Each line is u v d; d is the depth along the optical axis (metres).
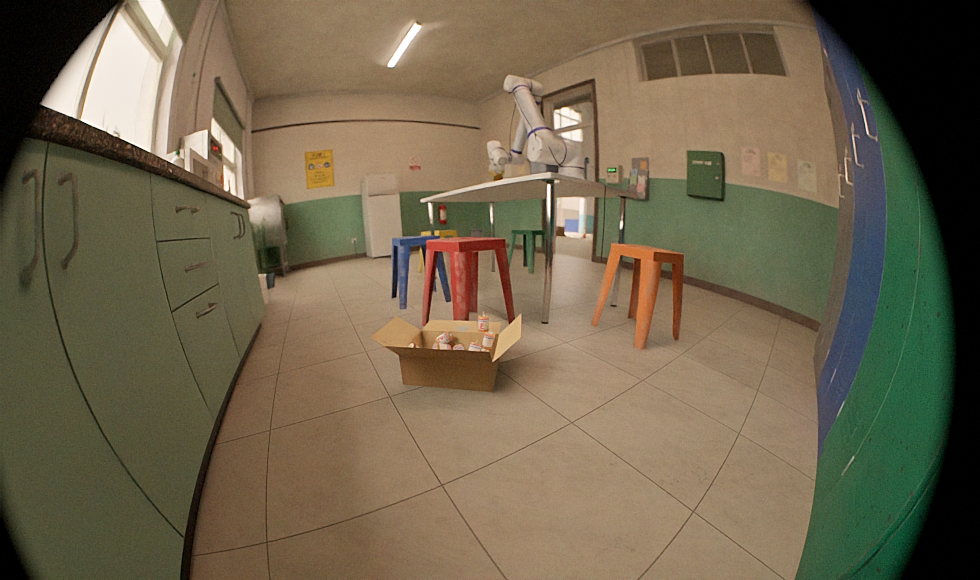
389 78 3.355
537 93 1.372
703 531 0.385
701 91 1.528
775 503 0.364
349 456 0.658
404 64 2.961
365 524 0.486
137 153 0.228
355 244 4.837
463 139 4.935
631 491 0.520
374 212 4.245
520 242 5.021
